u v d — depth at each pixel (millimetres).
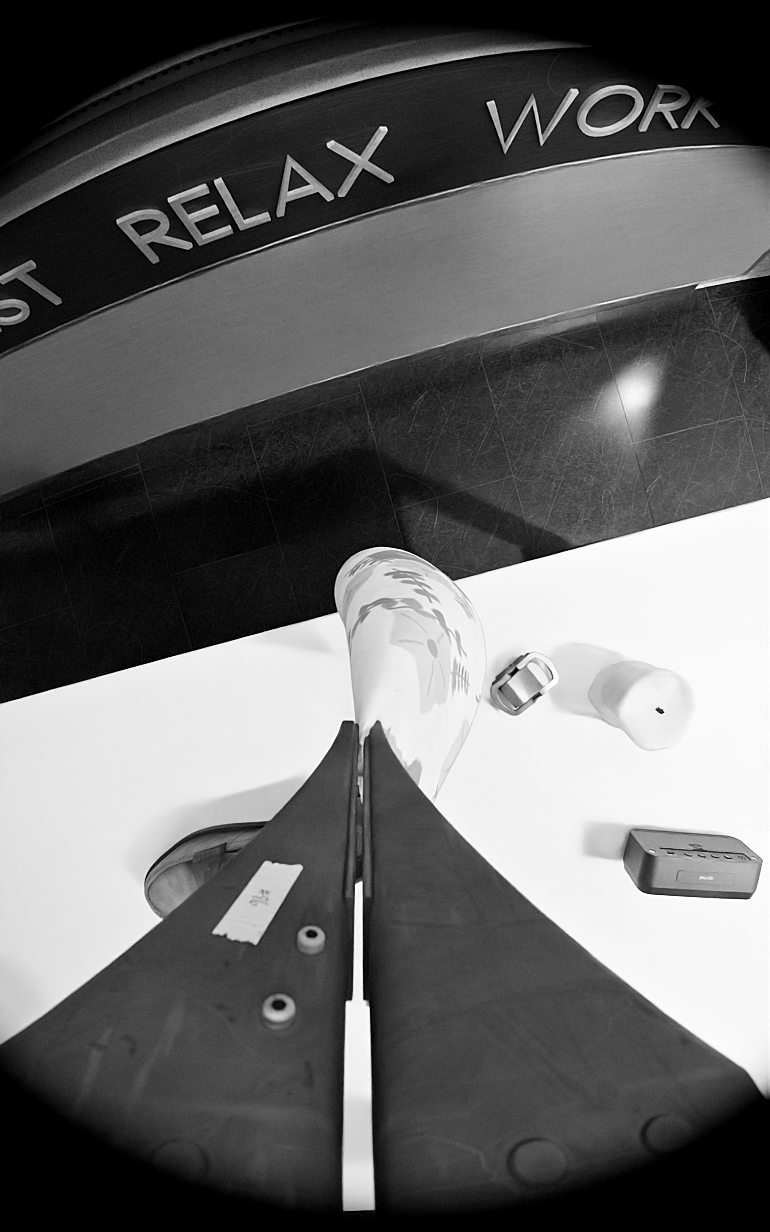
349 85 429
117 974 53
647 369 1241
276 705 541
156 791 557
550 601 516
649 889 471
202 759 551
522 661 501
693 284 1070
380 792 101
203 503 1333
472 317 1018
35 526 1366
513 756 531
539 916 67
